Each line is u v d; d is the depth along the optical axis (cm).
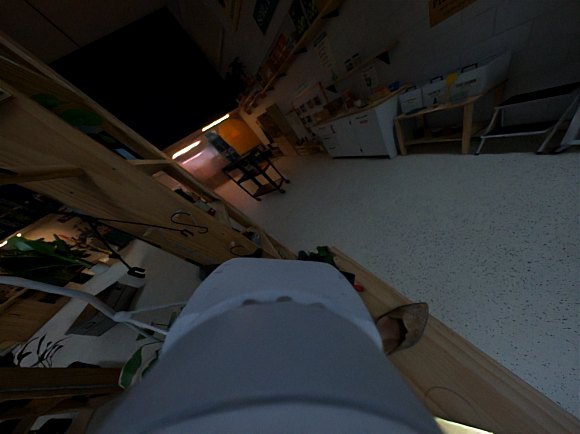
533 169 125.5
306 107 352.8
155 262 354.8
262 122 525.5
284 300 7.3
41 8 308.6
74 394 119.2
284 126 463.6
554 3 105.7
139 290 279.6
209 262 62.1
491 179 135.4
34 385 111.0
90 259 741.9
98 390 128.3
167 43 458.7
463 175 152.4
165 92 502.2
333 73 239.2
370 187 206.1
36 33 338.4
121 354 173.9
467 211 123.2
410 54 172.7
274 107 432.4
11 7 287.5
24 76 43.3
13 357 145.4
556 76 125.2
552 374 59.7
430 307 89.8
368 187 208.2
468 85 141.0
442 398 28.0
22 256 409.8
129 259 480.2
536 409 23.8
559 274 77.8
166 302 212.7
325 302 6.3
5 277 14.8
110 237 683.6
